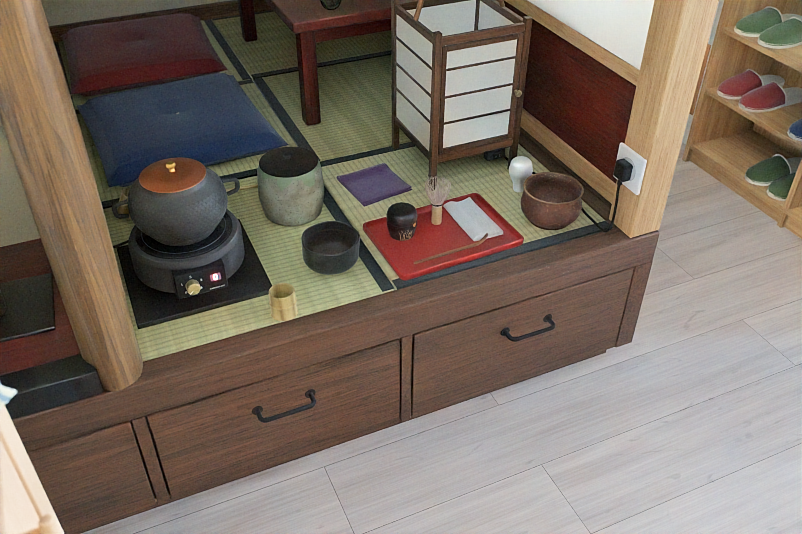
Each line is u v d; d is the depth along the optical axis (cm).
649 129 156.5
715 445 177.6
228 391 148.0
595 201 184.6
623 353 200.7
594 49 174.3
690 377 194.2
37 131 104.9
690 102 154.5
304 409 153.8
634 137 161.4
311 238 163.6
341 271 158.2
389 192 185.5
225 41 257.4
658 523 161.7
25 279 150.3
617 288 179.9
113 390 135.9
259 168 170.7
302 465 172.7
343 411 164.9
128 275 159.4
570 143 193.8
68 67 240.9
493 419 183.3
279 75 237.2
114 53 232.4
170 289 152.1
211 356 142.9
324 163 196.7
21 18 96.7
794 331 207.5
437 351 166.2
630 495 167.0
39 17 99.2
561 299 173.6
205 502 165.1
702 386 191.9
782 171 251.1
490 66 173.9
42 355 135.3
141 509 162.3
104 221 120.2
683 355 200.3
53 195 110.8
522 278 163.8
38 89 102.1
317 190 172.3
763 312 213.4
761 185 251.0
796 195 237.5
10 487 79.8
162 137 192.8
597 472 171.6
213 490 167.4
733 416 184.4
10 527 75.1
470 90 175.5
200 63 231.6
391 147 203.2
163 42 238.7
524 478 170.3
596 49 173.6
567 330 181.4
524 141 206.9
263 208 175.2
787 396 189.4
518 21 173.2
